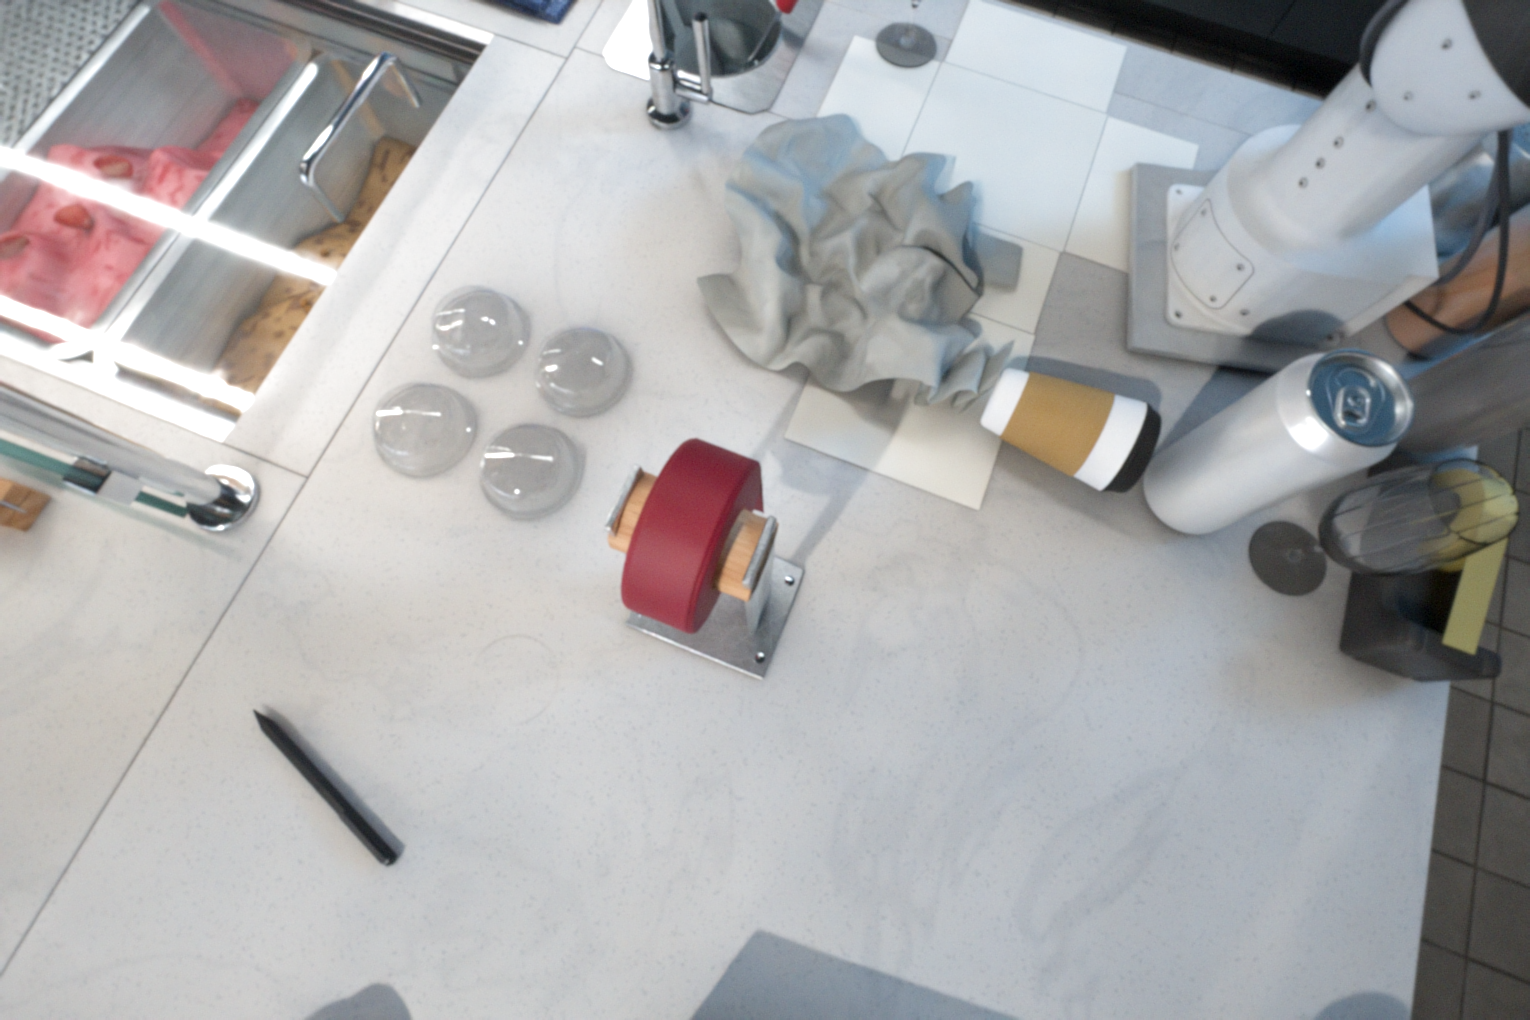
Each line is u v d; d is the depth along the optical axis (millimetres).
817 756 453
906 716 461
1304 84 1764
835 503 501
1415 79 298
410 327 532
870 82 605
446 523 491
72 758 443
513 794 443
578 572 483
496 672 463
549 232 558
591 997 413
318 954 416
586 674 464
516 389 520
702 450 302
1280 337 528
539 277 547
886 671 469
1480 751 1325
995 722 462
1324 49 1644
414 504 494
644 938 422
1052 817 446
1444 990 1212
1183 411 527
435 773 445
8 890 422
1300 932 431
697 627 315
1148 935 429
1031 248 562
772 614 474
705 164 580
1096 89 608
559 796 443
